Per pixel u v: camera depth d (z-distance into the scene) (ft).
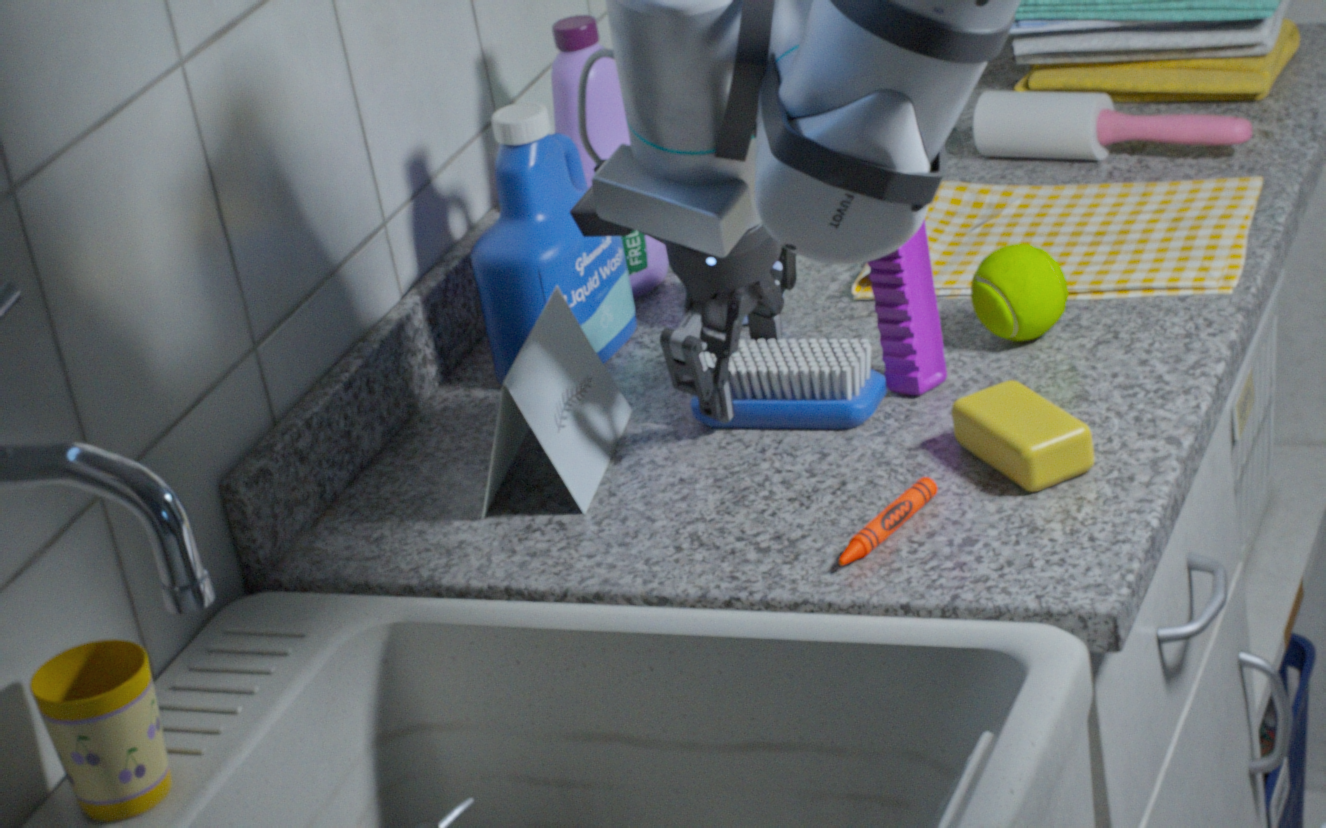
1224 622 6.671
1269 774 8.865
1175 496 5.862
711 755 5.808
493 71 7.267
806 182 5.269
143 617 5.835
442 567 6.054
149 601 5.854
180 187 5.938
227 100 6.102
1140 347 6.423
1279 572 8.018
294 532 6.252
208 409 6.051
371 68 6.681
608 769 5.922
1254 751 7.021
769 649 5.629
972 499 5.924
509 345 6.726
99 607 5.689
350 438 6.475
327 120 6.496
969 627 5.473
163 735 5.625
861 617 5.575
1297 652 8.767
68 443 4.748
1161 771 6.130
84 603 5.641
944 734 5.572
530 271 6.606
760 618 5.638
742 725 5.743
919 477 6.050
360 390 6.515
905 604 5.599
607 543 6.024
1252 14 7.417
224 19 6.085
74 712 5.237
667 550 5.952
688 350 6.080
